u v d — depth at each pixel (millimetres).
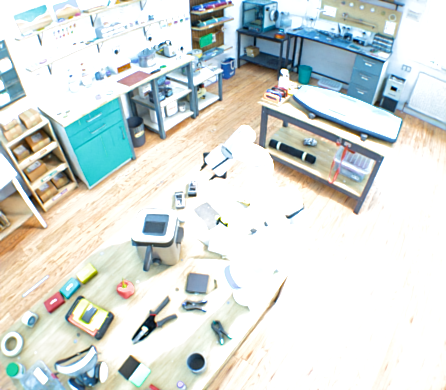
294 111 2578
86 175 2807
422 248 2438
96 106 2525
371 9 3575
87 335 1154
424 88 3740
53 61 2338
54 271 2282
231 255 1452
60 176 2908
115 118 2805
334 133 2360
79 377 955
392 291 2157
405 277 2239
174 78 3763
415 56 3728
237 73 5013
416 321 1953
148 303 1283
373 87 3808
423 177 3136
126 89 2726
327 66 4679
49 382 978
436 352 1757
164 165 3258
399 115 4144
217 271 1411
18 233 2551
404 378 1658
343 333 1943
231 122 3866
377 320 1993
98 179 2969
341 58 4427
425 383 1609
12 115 2398
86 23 2596
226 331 1197
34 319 1158
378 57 3525
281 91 2662
